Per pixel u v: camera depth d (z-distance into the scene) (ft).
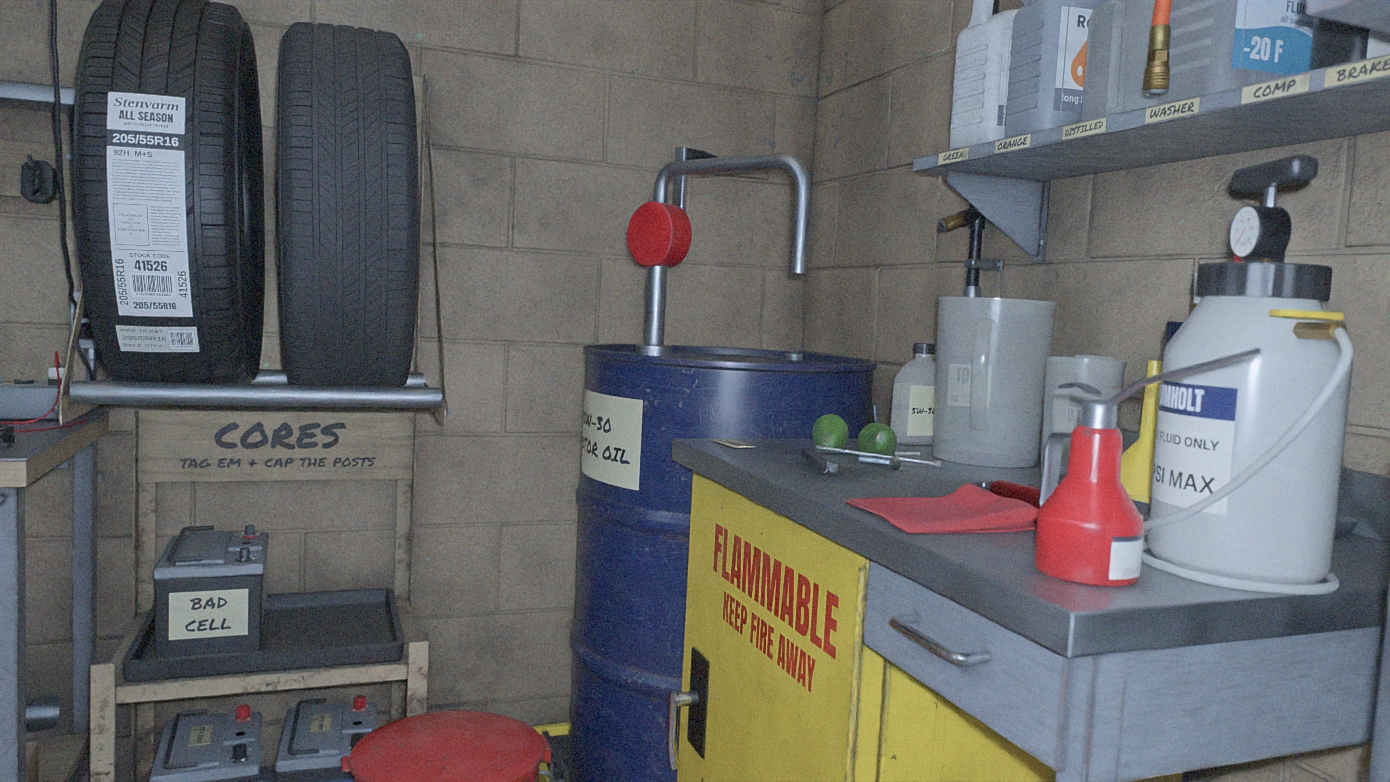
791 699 4.102
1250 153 4.098
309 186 4.516
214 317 4.577
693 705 5.131
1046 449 2.978
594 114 7.134
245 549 5.591
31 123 5.918
